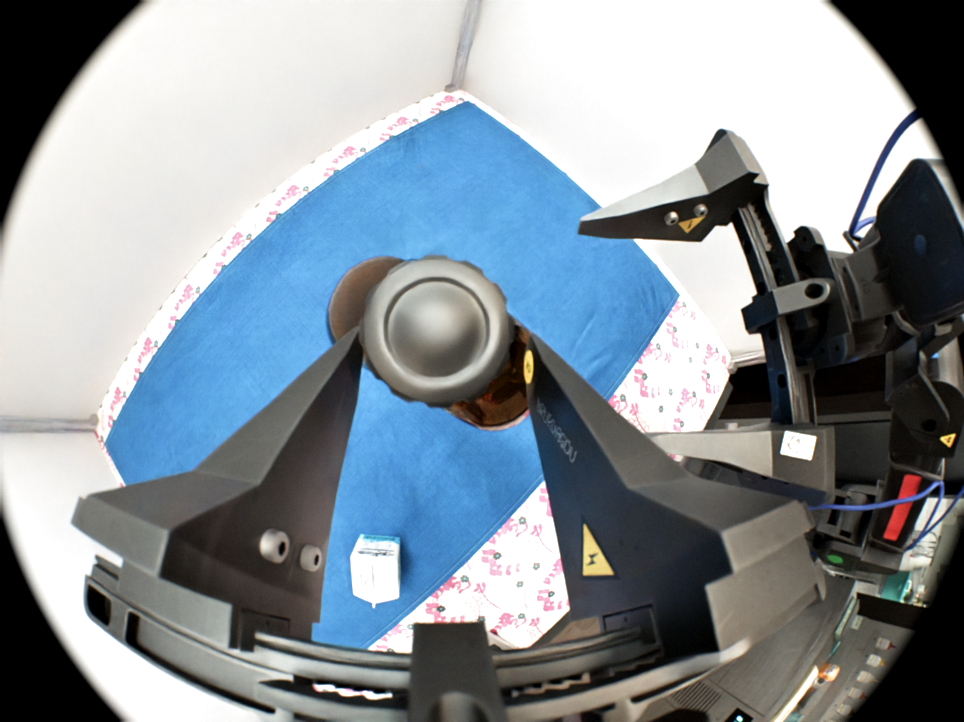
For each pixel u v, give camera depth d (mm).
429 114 540
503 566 462
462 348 64
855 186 178
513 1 304
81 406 271
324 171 482
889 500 97
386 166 505
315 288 457
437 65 466
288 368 435
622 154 471
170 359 386
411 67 430
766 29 121
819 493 64
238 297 427
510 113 555
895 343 73
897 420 79
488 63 464
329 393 70
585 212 574
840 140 156
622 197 552
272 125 335
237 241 435
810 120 175
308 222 466
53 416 199
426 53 415
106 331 281
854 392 480
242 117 277
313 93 340
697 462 403
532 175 562
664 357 569
